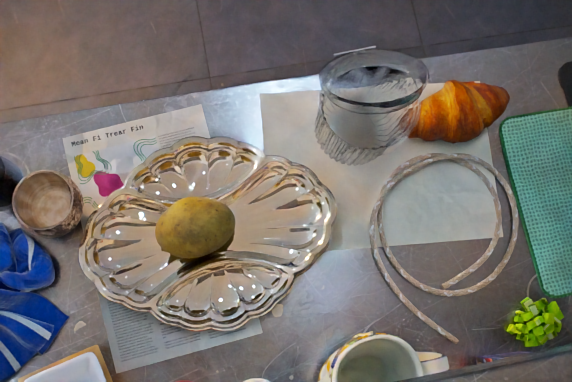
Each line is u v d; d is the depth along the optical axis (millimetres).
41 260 785
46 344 786
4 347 782
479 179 872
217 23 1855
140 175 828
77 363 752
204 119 864
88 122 854
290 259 827
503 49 911
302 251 825
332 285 833
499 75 903
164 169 840
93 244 809
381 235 842
